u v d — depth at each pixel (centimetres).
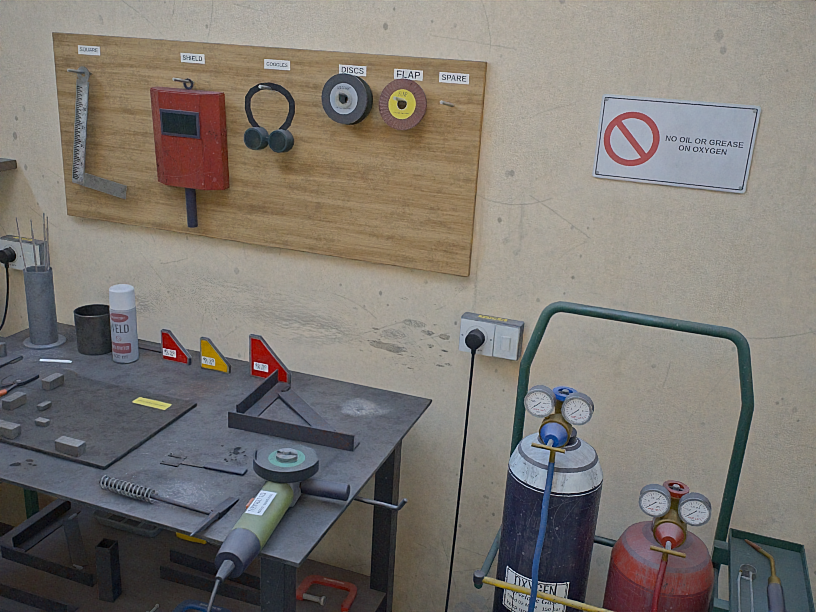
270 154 205.8
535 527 167.2
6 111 233.6
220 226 217.2
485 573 174.8
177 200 219.5
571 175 183.4
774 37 161.8
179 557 220.5
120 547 227.0
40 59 224.3
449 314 203.8
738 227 174.4
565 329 194.4
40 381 201.0
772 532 191.2
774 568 166.2
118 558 205.6
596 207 183.6
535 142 184.1
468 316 198.5
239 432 181.7
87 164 226.4
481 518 217.9
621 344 190.7
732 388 184.8
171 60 207.8
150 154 218.2
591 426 199.3
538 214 188.6
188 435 179.2
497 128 186.2
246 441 178.0
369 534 232.4
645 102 173.2
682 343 185.7
